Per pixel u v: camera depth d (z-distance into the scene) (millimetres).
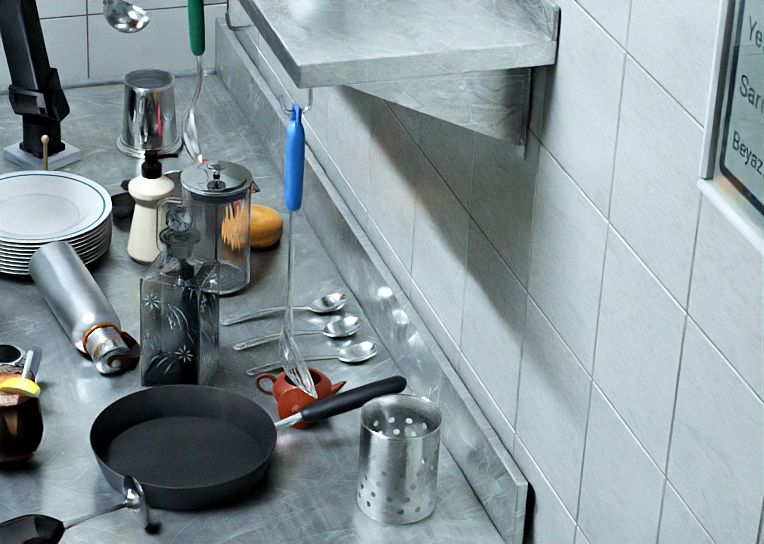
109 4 3592
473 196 2821
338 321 3206
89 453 2908
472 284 2863
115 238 3417
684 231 2233
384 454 2751
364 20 2516
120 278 3311
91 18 3867
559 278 2571
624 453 2447
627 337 2401
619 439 2456
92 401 3017
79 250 3282
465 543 2770
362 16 2525
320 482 2872
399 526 2795
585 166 2459
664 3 2215
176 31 3928
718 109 2091
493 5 2569
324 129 3438
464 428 2877
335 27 2495
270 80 3715
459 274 2908
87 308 3088
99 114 3795
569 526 2631
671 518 2344
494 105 2596
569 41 2461
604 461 2505
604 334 2462
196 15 3044
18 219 3335
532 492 2739
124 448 2913
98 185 3408
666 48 2223
